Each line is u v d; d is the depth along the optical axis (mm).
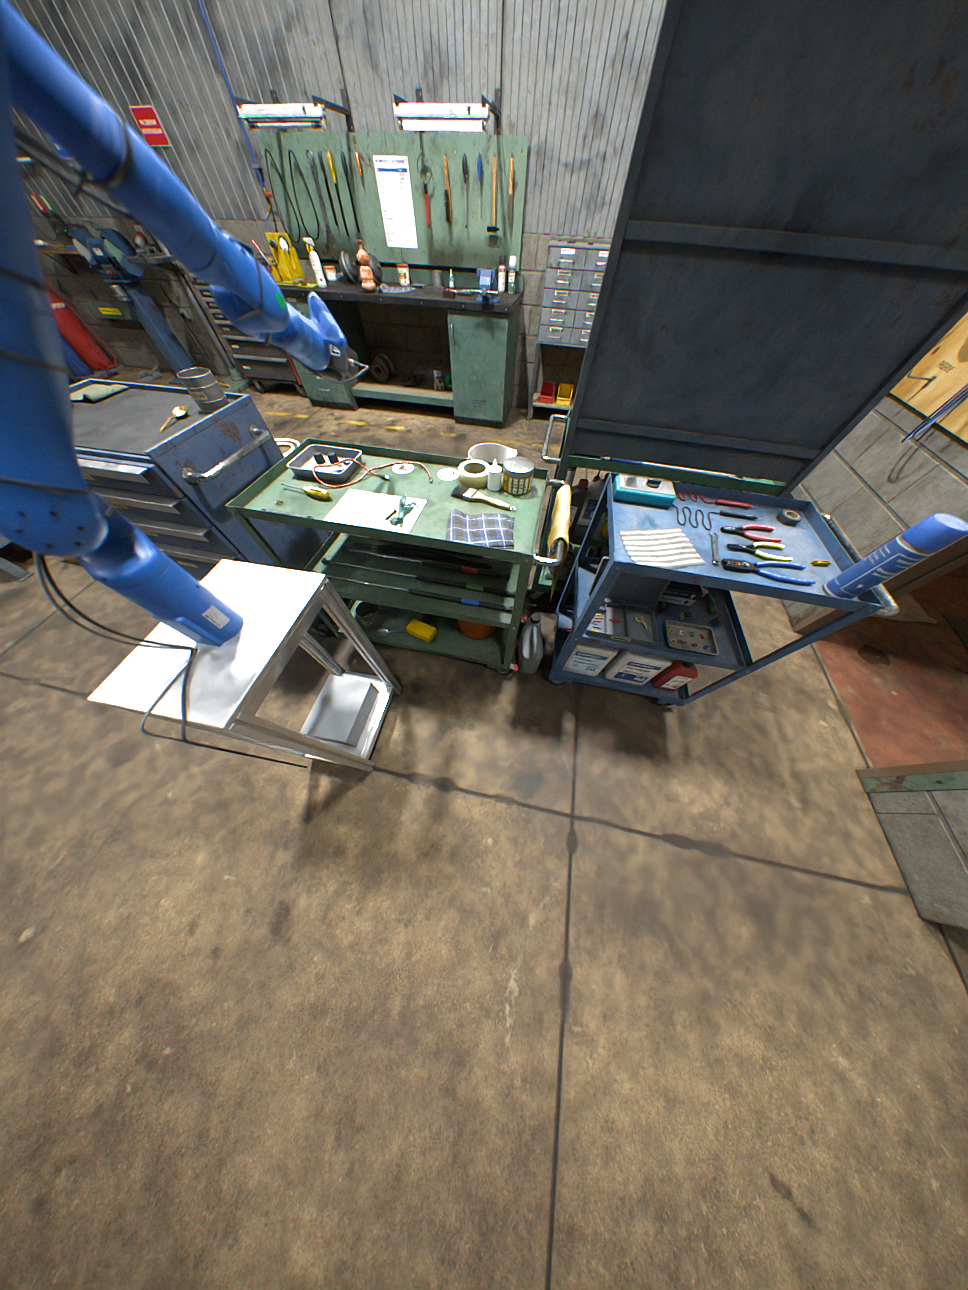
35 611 1583
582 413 859
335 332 553
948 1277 625
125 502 804
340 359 599
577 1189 689
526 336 2783
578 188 2050
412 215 2280
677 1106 761
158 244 2563
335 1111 743
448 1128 734
